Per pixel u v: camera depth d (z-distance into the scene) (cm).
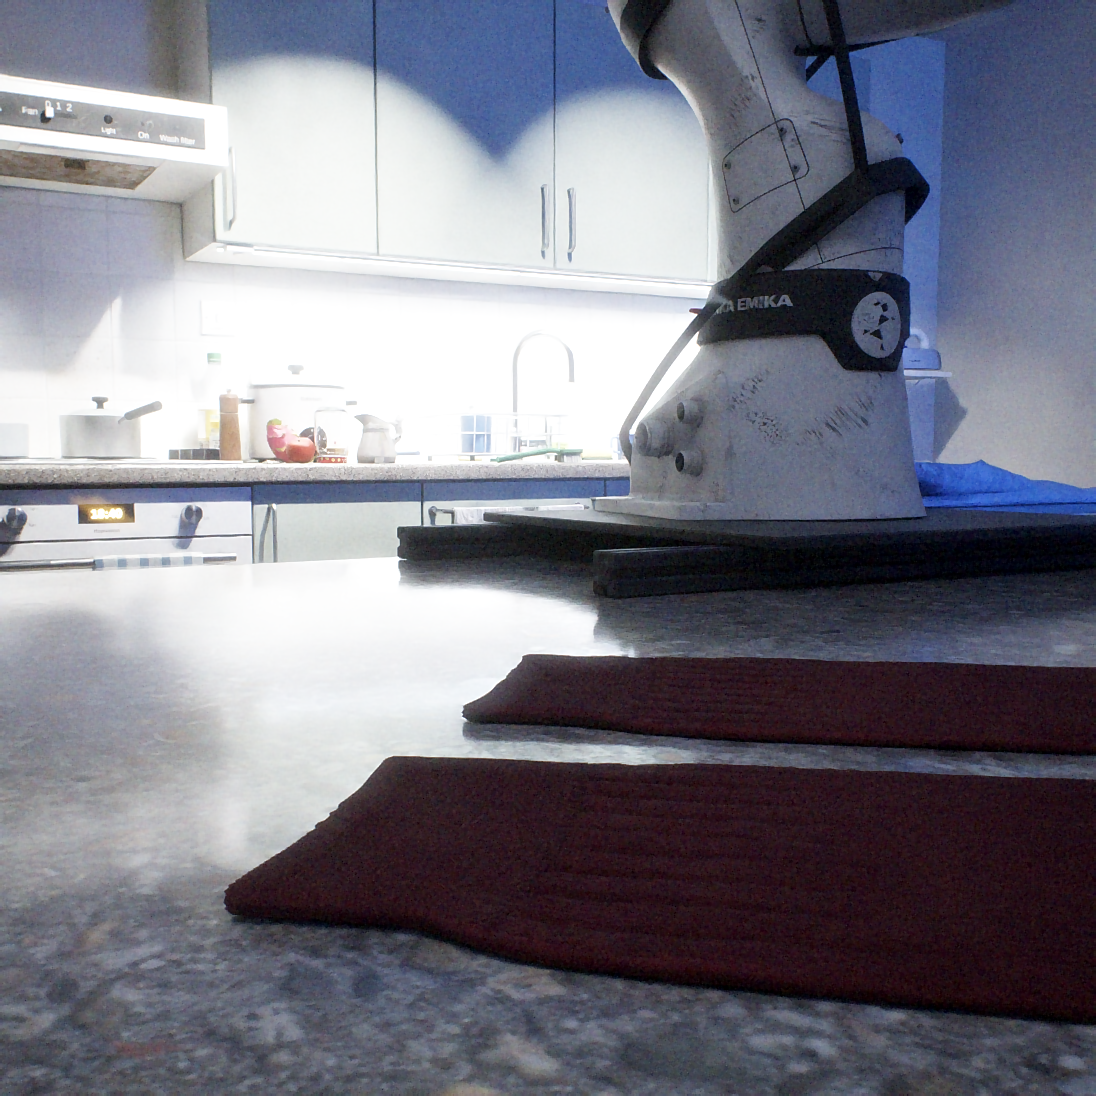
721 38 70.4
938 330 438.1
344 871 17.6
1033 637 42.9
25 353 296.6
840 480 69.2
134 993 14.7
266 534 269.1
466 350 351.6
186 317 313.9
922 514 72.2
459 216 314.0
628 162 336.7
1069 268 390.6
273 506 266.4
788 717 28.4
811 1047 13.3
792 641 42.0
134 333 308.1
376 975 15.1
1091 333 384.5
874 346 69.6
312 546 274.3
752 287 70.5
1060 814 20.9
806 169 69.0
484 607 51.6
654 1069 12.8
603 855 18.7
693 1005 14.3
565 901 16.8
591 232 332.7
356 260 307.5
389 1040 13.4
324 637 43.2
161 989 14.8
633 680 32.7
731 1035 13.5
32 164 271.8
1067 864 18.3
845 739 26.9
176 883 18.4
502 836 19.3
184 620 47.8
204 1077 12.7
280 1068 12.9
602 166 332.9
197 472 259.1
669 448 77.2
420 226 309.1
